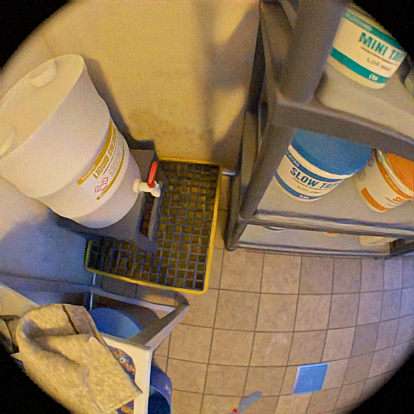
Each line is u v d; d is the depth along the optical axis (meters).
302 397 0.795
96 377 0.226
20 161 0.279
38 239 0.624
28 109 0.309
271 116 0.215
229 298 1.024
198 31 0.463
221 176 1.137
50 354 0.207
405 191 0.405
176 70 0.611
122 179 0.575
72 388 0.185
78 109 0.330
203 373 0.885
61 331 0.251
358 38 0.149
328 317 0.964
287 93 0.186
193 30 0.460
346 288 1.011
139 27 0.445
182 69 0.606
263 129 0.671
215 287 1.044
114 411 0.209
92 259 0.946
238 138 0.931
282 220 0.557
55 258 0.728
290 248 0.968
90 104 0.365
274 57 0.221
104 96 0.730
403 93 0.210
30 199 0.572
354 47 0.163
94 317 0.662
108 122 0.452
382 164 0.445
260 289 1.037
